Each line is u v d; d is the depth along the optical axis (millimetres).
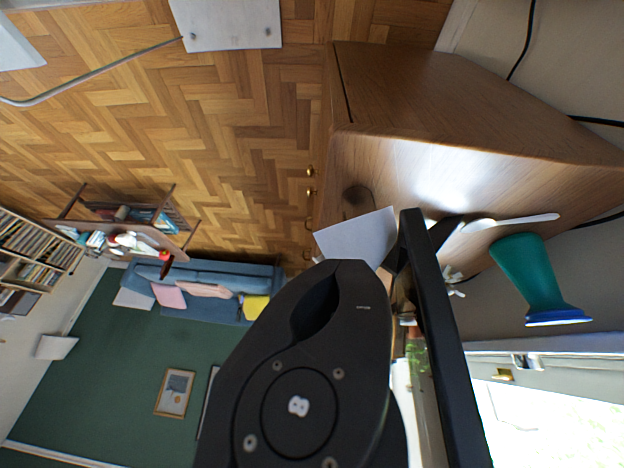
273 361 66
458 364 96
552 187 184
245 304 2153
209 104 831
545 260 238
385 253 186
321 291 112
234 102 824
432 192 211
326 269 123
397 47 464
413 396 175
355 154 178
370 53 392
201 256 2431
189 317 2325
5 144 1010
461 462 75
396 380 377
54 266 1956
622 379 250
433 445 108
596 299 224
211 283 1961
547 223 239
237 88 771
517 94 291
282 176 1217
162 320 2452
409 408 208
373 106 211
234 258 2396
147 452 1682
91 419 1792
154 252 1366
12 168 1192
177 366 2157
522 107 253
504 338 336
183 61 678
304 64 686
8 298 1579
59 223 1085
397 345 304
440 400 92
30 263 1760
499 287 377
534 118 231
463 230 252
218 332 2412
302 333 98
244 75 726
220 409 54
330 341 69
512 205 215
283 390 56
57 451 1618
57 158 1107
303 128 929
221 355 2260
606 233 218
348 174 200
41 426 1716
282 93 786
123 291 2554
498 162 166
